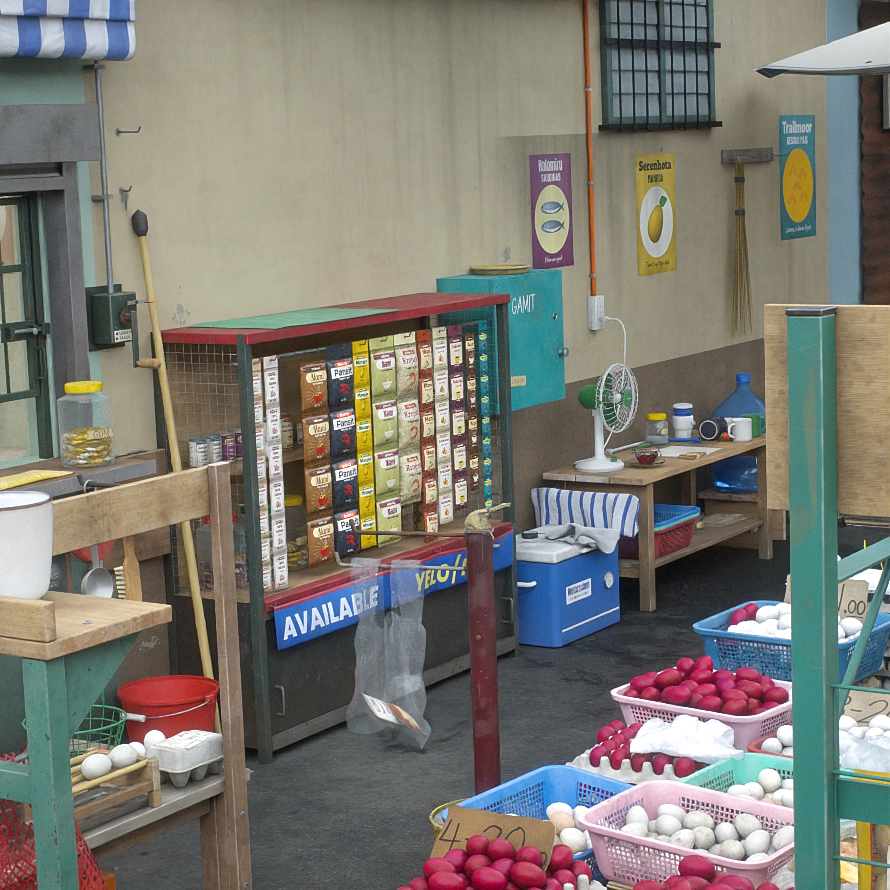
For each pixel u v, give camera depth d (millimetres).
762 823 4011
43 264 5553
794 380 1377
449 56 7129
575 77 7848
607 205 8101
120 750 3744
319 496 6100
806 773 1413
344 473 6198
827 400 1376
